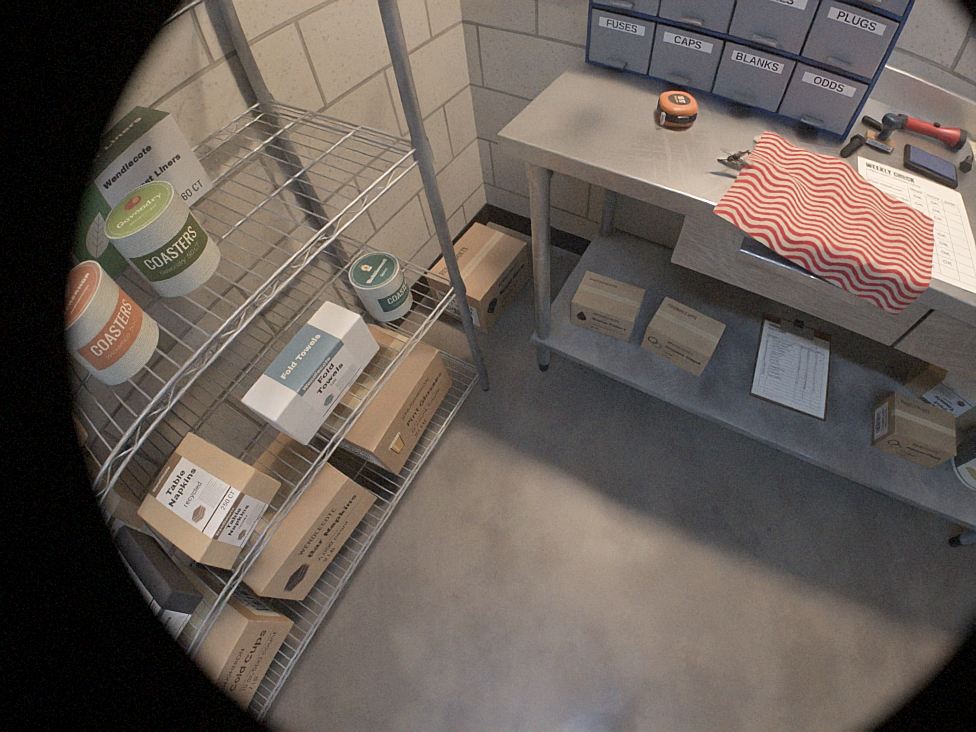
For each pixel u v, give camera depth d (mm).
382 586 1114
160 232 443
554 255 1812
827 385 1264
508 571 1156
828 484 1318
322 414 781
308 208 1024
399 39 555
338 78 947
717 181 701
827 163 713
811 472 1339
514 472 1309
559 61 1220
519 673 1019
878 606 1114
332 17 860
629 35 831
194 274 504
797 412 1216
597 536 1217
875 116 870
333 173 1052
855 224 659
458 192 1610
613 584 1148
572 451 1352
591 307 1257
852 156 772
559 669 1028
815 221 657
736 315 1400
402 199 1338
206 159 745
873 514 1264
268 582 815
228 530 619
